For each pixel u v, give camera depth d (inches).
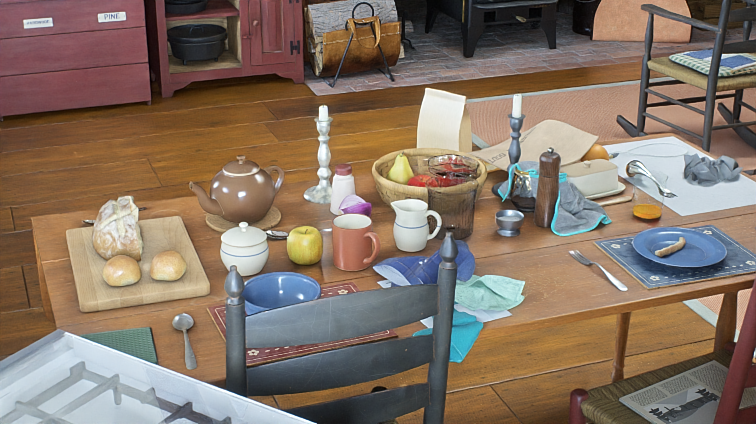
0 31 209.89
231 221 99.33
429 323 83.90
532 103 227.11
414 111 222.95
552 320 85.13
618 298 87.74
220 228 98.61
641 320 145.51
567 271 91.95
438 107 194.30
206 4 231.72
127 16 217.10
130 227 90.37
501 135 209.53
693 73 189.64
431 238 95.01
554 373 133.69
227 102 227.81
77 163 196.32
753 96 232.01
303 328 71.14
